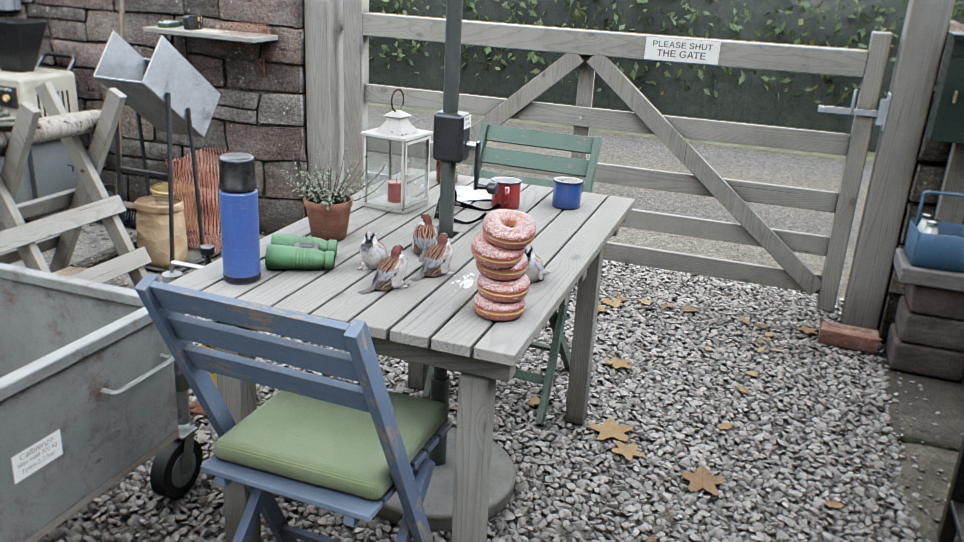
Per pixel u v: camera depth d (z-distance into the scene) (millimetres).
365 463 1595
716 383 3122
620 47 3617
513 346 1562
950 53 2988
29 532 1494
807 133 3491
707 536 2262
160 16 4287
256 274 1790
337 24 4072
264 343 1425
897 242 3452
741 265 3744
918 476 2599
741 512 2366
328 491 1583
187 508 2279
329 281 1821
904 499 2481
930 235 3082
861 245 3495
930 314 3165
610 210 2458
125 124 4556
